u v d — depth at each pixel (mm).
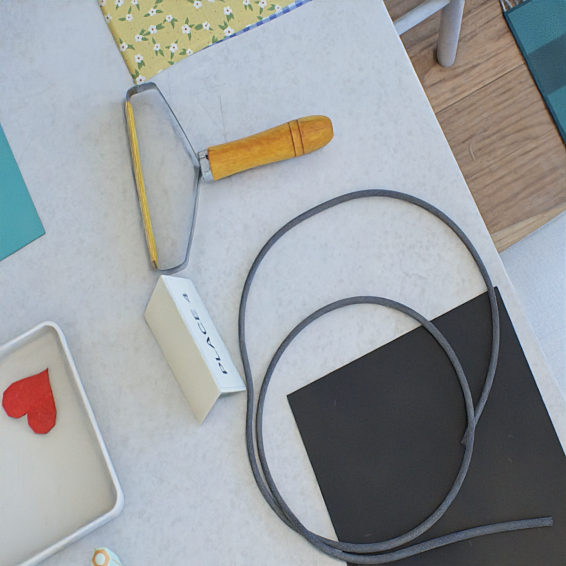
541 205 1788
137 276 1000
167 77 1037
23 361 982
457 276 998
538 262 1199
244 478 964
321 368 983
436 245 1004
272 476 964
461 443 966
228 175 1006
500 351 982
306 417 972
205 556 951
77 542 954
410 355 982
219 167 996
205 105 1031
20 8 1051
